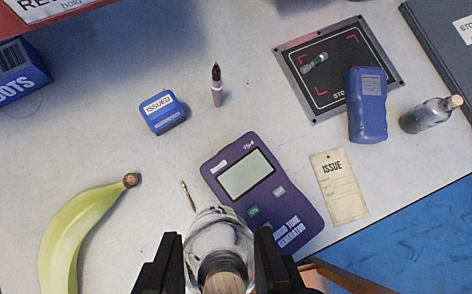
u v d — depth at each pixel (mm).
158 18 508
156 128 417
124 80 477
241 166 402
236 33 507
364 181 453
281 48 500
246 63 494
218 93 410
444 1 522
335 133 470
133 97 471
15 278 400
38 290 398
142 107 391
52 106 462
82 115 460
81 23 499
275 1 526
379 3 535
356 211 441
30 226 417
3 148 442
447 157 468
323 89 485
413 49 514
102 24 501
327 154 460
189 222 427
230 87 482
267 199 395
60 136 450
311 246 426
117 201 430
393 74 497
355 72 456
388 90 489
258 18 516
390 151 467
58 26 496
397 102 488
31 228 416
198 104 473
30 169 436
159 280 91
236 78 486
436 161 466
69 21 499
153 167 445
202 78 484
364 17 526
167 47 495
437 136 476
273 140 463
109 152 448
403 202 448
